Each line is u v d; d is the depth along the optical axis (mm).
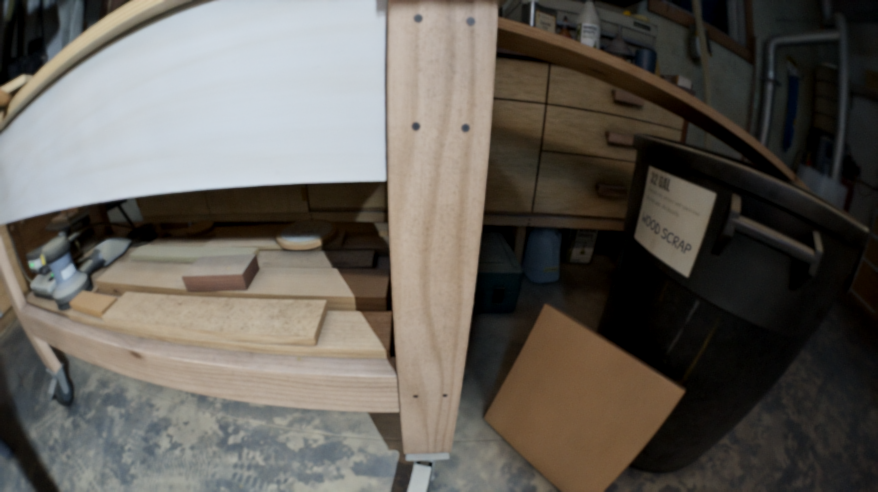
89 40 133
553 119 896
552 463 542
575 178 988
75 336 340
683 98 409
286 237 642
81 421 436
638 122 885
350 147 253
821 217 175
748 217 270
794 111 1125
